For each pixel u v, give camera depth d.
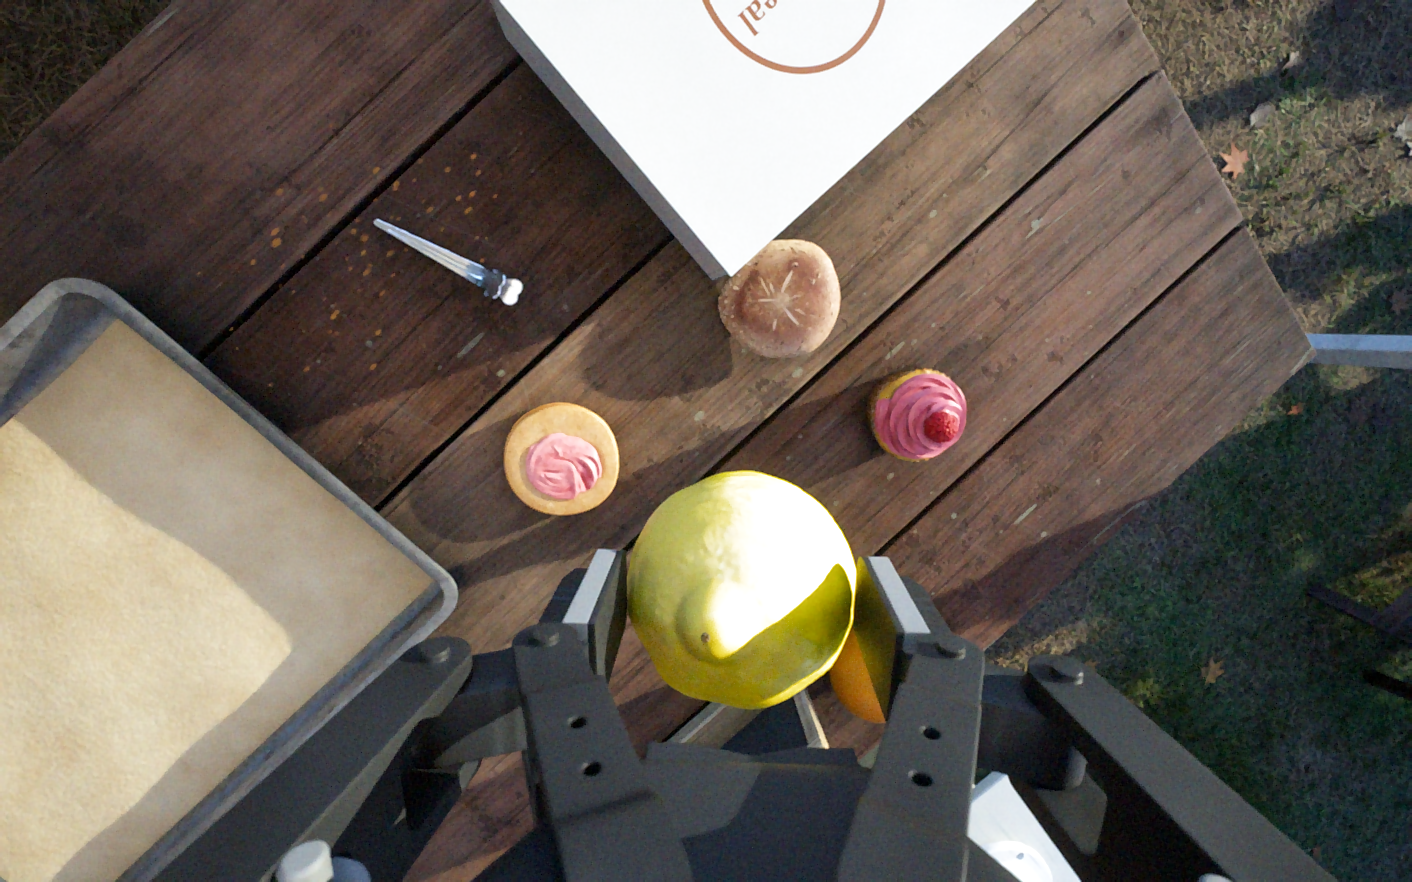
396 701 0.094
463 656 0.105
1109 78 0.416
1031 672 0.104
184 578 0.382
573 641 0.111
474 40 0.355
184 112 0.340
